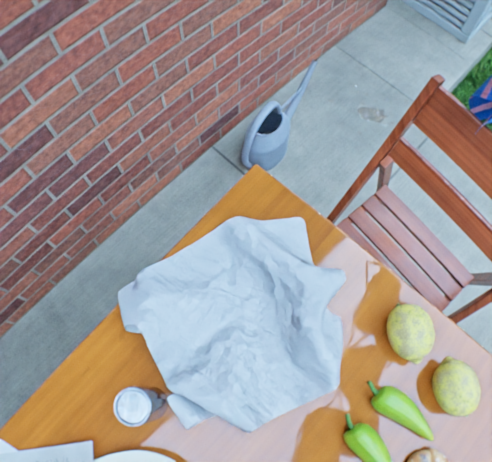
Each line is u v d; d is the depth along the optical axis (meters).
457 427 0.631
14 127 0.863
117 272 1.501
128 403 0.537
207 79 1.310
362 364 0.672
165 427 0.644
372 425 0.638
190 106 1.351
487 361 0.666
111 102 1.054
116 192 1.379
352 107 1.728
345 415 0.616
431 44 1.860
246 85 1.527
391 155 0.929
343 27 1.782
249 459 0.626
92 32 0.843
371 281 0.720
